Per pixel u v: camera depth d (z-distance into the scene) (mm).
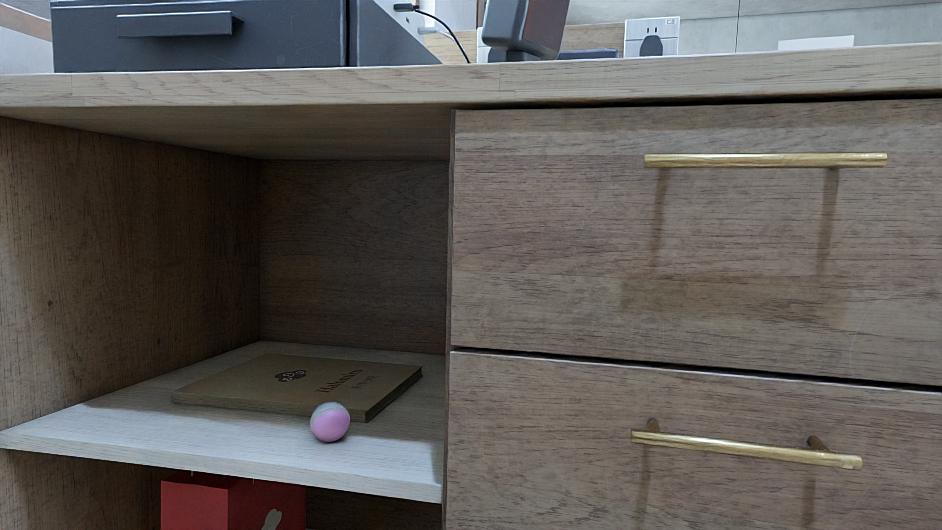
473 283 560
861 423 494
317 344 1238
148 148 950
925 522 489
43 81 642
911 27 5929
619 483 543
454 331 568
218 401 838
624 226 524
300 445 712
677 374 524
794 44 977
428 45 1109
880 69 463
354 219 1197
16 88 650
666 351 524
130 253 923
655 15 6256
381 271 1192
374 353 1174
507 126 542
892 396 487
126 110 650
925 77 457
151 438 727
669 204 514
